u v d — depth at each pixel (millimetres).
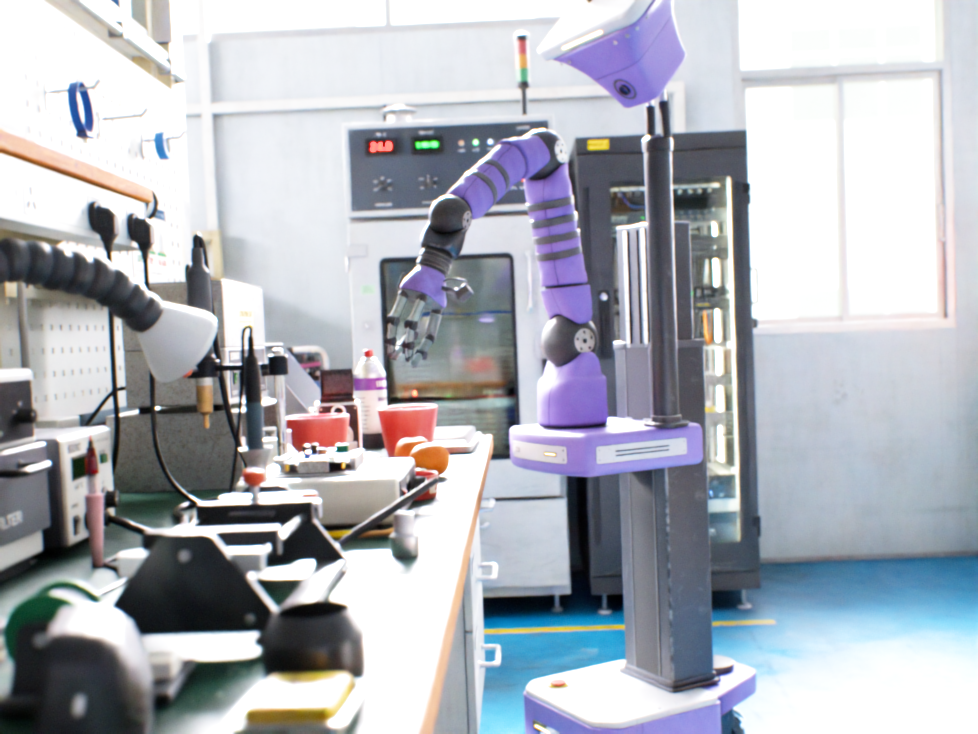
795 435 4621
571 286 2195
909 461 4618
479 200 1954
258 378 1145
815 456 4624
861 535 4637
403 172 3829
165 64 2249
